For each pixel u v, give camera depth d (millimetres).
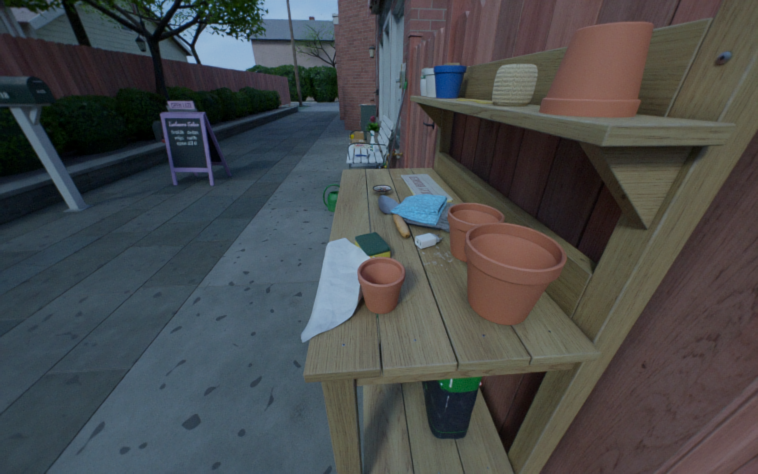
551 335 454
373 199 1007
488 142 944
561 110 338
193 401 1125
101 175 3574
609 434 505
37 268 1944
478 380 641
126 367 1264
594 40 305
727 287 334
